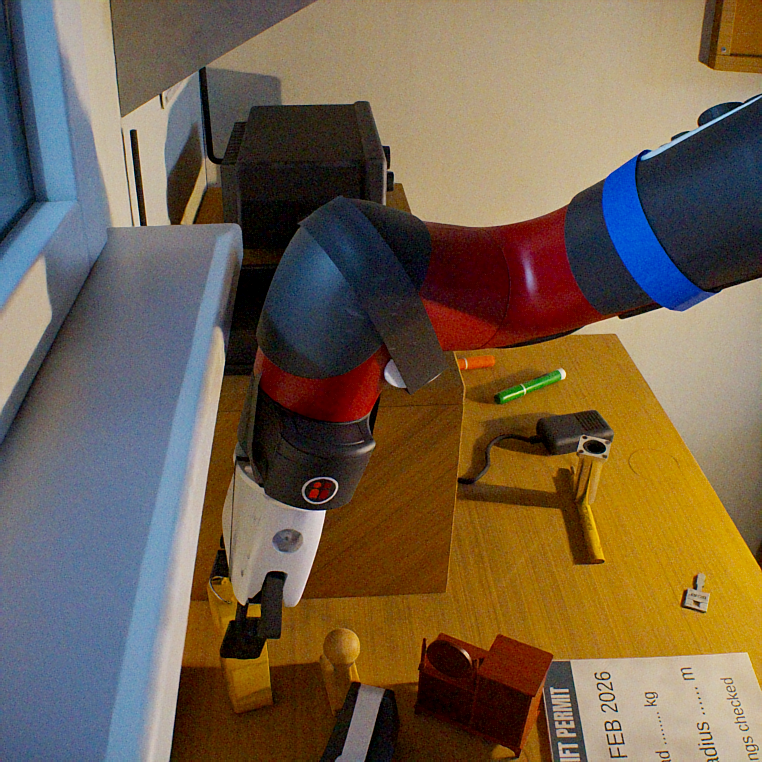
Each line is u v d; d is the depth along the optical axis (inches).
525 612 30.06
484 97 41.60
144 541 11.50
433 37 39.89
